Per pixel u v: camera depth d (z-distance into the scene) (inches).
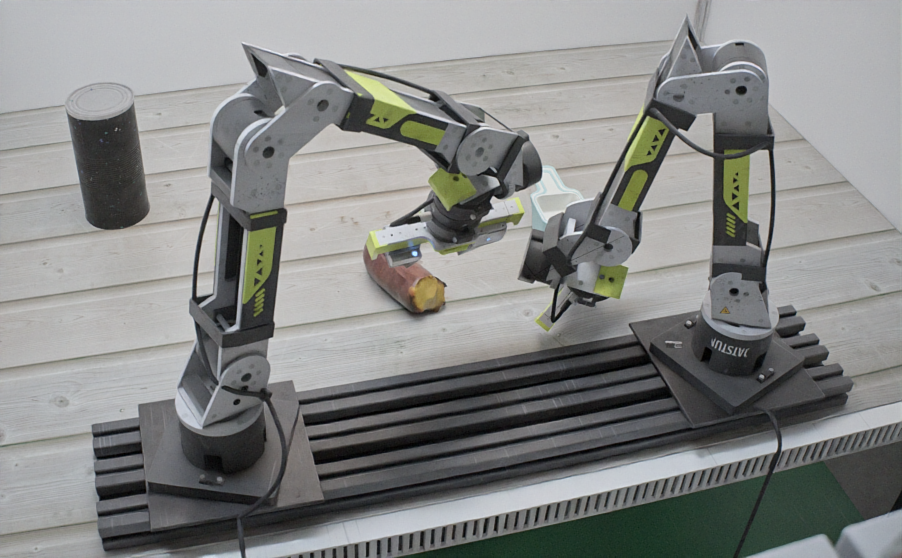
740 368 47.80
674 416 47.21
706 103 40.61
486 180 43.47
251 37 72.77
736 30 76.41
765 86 39.68
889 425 49.07
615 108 72.59
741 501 69.30
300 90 35.16
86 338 53.27
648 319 52.20
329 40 74.44
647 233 60.98
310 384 50.93
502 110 72.05
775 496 69.60
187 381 42.73
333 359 52.34
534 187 64.61
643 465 47.08
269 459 43.99
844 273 58.18
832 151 67.10
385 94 38.52
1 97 70.66
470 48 77.70
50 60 69.94
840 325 54.60
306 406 47.60
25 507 44.50
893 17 58.96
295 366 51.91
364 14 73.82
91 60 70.74
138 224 61.14
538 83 75.24
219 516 42.25
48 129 69.68
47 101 71.78
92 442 45.65
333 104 36.07
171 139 68.66
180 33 71.21
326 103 36.07
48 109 71.83
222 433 41.79
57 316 54.58
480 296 56.31
